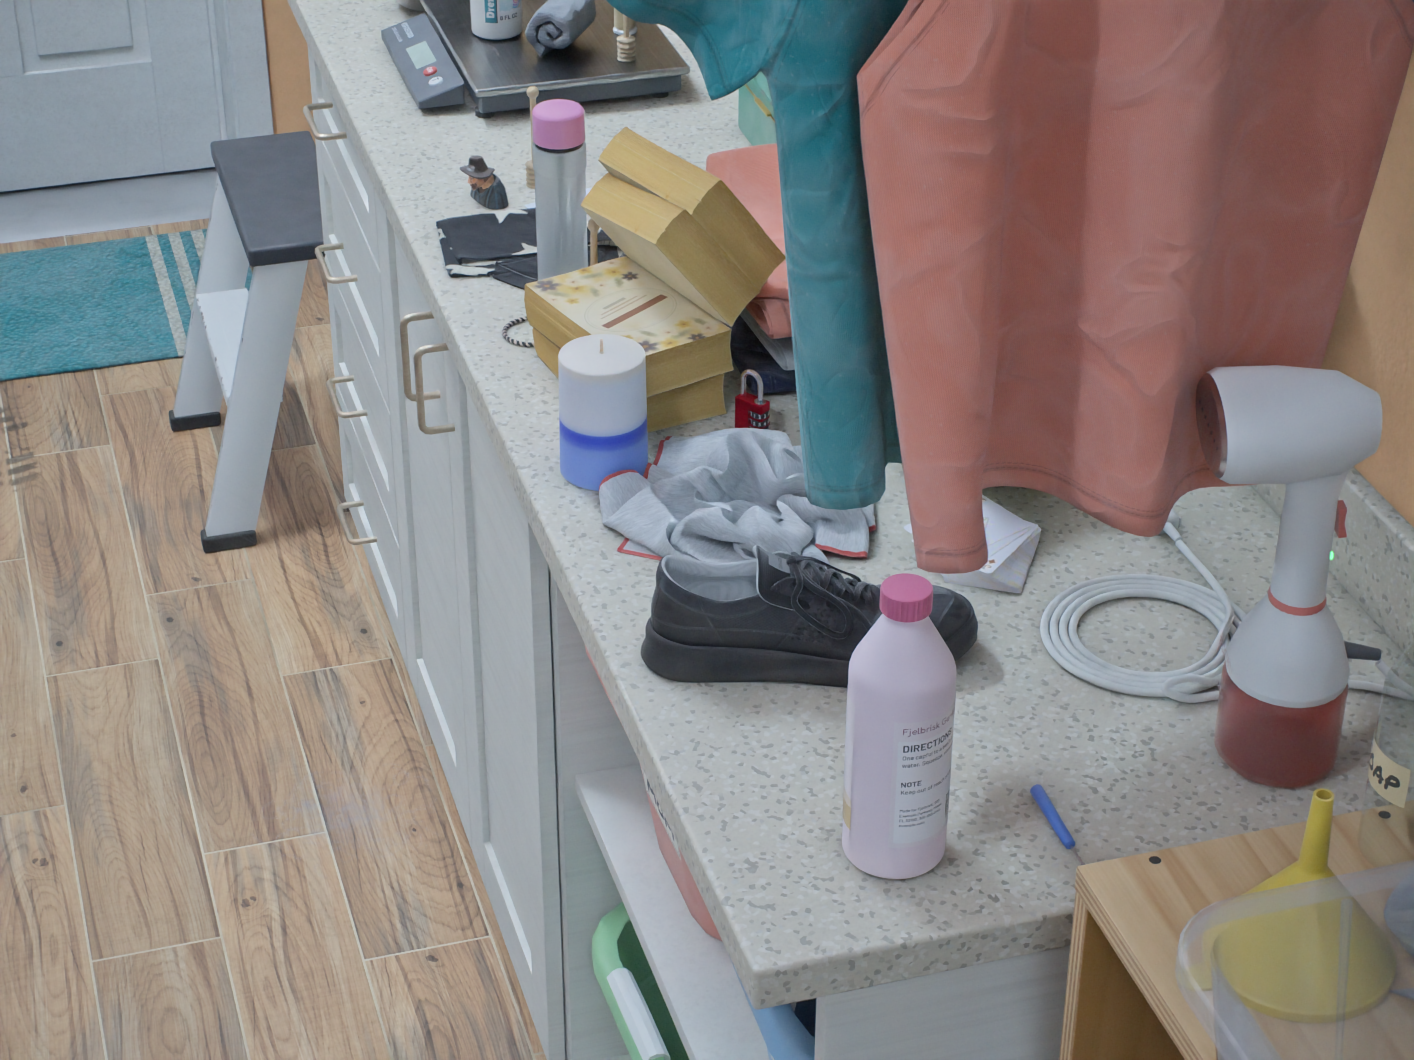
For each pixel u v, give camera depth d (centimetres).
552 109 244.1
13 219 479.7
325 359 437.2
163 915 319.7
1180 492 191.3
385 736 350.2
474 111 295.4
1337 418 178.2
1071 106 173.8
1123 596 213.6
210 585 380.5
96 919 319.1
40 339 441.1
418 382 274.6
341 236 347.5
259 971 311.4
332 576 382.4
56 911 320.3
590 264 262.8
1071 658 205.6
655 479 227.0
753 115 284.7
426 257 264.8
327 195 351.2
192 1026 303.5
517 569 256.0
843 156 175.6
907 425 178.1
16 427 417.8
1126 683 203.0
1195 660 206.5
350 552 387.8
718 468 224.0
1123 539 221.2
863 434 187.5
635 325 235.5
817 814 190.1
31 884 324.5
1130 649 207.7
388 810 337.0
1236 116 174.7
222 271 404.6
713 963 238.1
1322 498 182.8
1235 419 177.5
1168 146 172.1
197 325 408.3
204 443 414.0
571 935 272.2
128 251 468.8
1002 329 183.2
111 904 321.4
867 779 180.0
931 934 179.3
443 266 263.1
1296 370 180.9
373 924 318.5
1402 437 206.1
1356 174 182.2
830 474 189.3
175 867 327.3
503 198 274.1
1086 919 168.9
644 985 269.3
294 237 368.5
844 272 180.1
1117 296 178.6
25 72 478.7
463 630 294.2
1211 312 183.8
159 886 324.3
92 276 460.5
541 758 261.7
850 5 170.5
